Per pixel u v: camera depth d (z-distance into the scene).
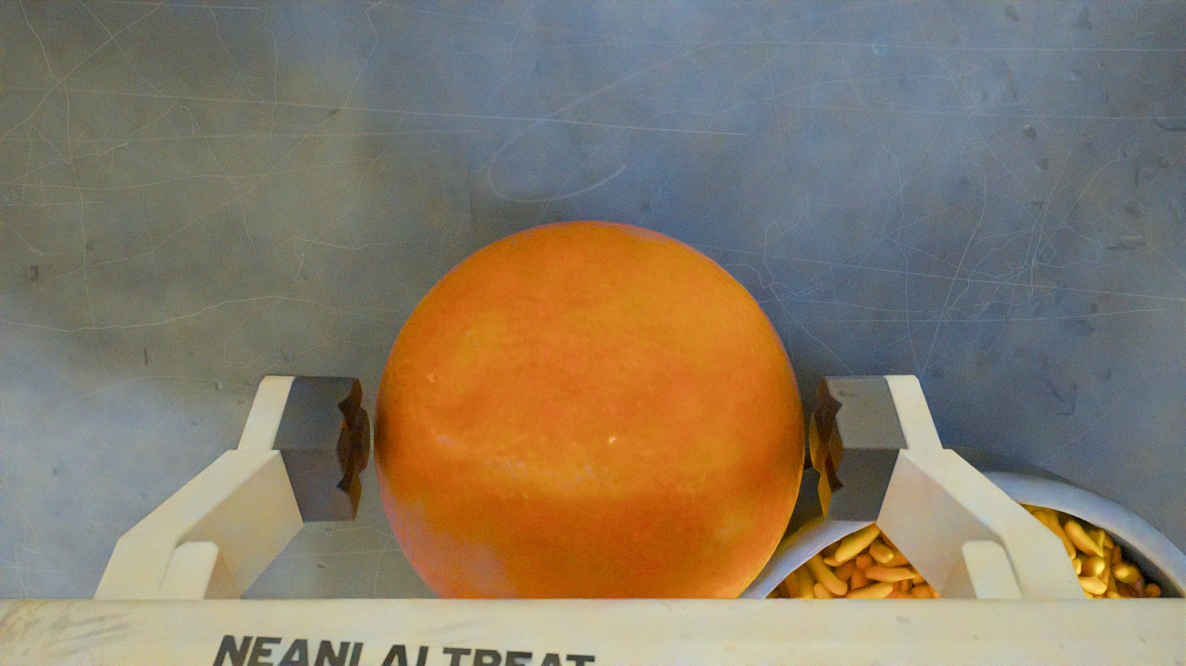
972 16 0.211
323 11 0.207
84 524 0.221
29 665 0.109
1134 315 0.221
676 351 0.145
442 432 0.146
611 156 0.213
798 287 0.218
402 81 0.209
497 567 0.147
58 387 0.216
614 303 0.147
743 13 0.209
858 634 0.112
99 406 0.217
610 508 0.140
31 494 0.220
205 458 0.220
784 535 0.176
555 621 0.114
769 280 0.218
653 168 0.213
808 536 0.172
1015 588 0.125
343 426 0.149
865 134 0.214
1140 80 0.214
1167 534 0.229
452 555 0.150
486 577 0.149
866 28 0.211
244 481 0.139
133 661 0.109
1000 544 0.131
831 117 0.213
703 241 0.216
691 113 0.212
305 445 0.145
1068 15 0.211
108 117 0.208
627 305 0.147
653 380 0.143
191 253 0.213
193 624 0.113
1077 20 0.212
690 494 0.143
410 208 0.213
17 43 0.206
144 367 0.216
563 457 0.140
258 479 0.142
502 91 0.210
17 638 0.112
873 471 0.148
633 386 0.142
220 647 0.110
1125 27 0.212
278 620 0.114
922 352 0.221
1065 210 0.217
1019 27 0.212
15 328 0.214
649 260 0.156
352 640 0.111
